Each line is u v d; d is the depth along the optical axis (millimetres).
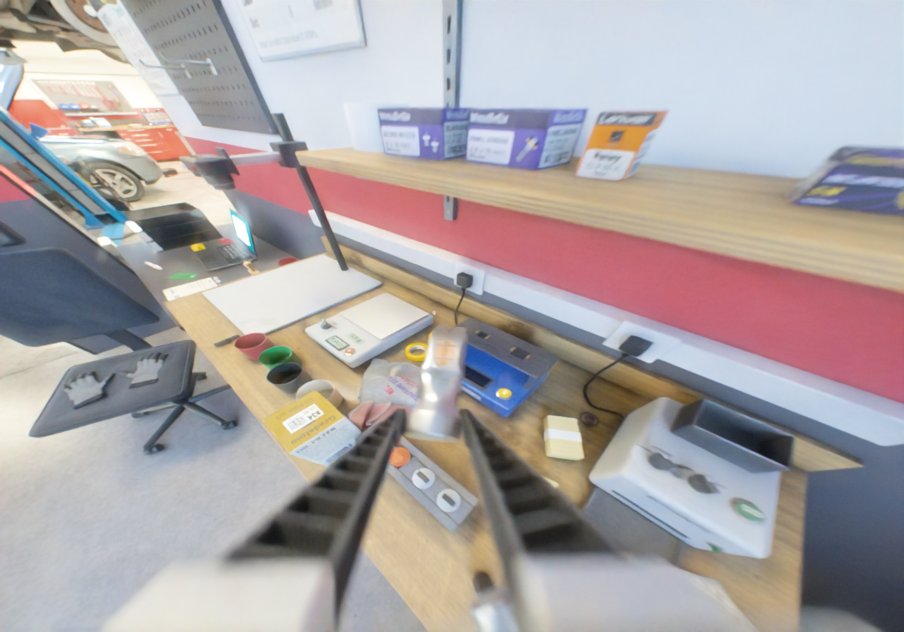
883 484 411
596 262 453
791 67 229
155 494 1144
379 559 370
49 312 986
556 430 483
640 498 369
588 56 298
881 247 137
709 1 232
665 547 374
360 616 871
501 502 68
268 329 725
